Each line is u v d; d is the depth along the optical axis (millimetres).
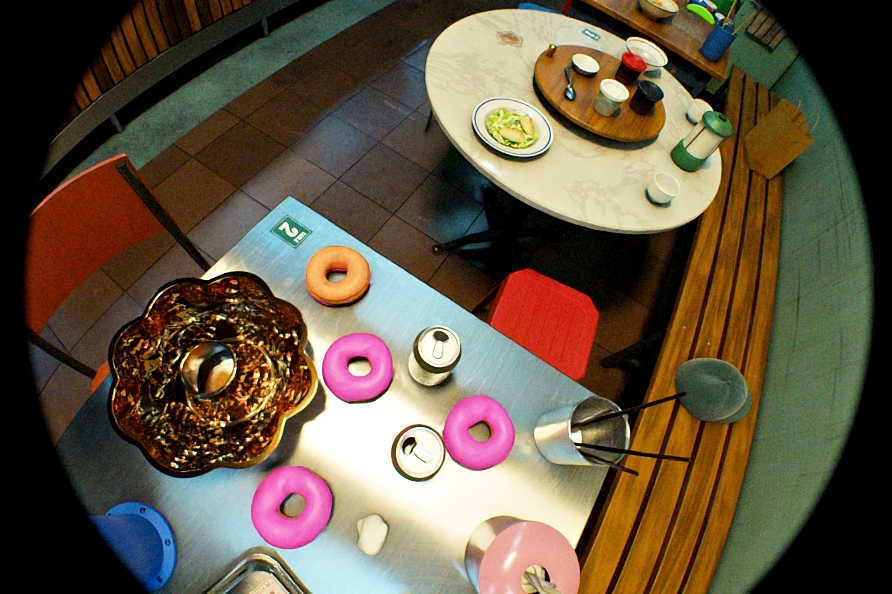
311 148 1660
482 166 778
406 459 420
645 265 1709
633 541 791
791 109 1353
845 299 865
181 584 399
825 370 827
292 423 512
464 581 464
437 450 430
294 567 438
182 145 1555
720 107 2487
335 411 529
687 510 836
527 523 413
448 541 483
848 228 961
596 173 827
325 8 2156
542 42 1028
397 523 482
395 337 590
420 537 479
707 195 873
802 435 793
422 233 1570
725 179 1398
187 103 1662
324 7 2160
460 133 805
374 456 513
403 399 553
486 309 1472
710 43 1169
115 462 443
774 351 1059
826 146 1248
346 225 1523
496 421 527
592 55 963
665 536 822
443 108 830
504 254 1597
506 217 1566
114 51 1218
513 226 1454
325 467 496
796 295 1087
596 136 883
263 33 1933
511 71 936
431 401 558
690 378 940
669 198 778
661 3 1220
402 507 492
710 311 1101
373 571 452
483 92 878
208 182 1498
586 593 728
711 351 1041
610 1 1259
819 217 1141
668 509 831
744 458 917
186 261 1341
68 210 540
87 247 610
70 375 1091
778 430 879
